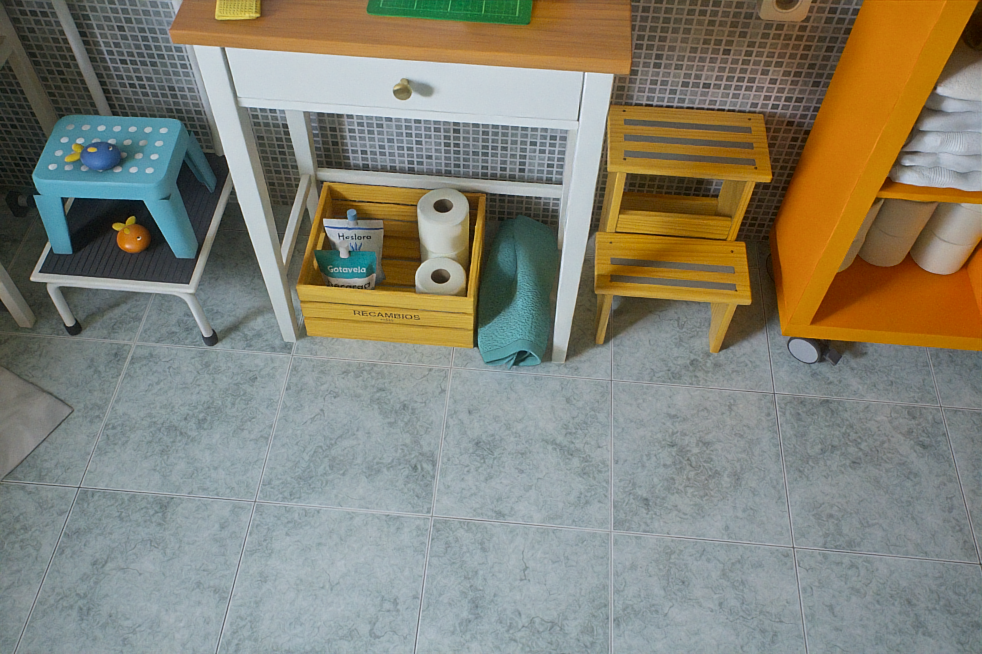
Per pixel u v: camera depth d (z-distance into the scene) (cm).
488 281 198.2
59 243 180.1
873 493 176.7
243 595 162.7
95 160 167.2
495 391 188.9
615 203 181.9
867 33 151.0
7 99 198.6
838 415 186.9
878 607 163.5
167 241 178.8
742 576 166.4
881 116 142.0
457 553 168.0
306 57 134.1
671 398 188.6
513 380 190.6
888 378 192.5
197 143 184.7
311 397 187.2
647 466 179.2
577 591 164.2
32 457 178.1
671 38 172.1
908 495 176.6
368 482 176.1
